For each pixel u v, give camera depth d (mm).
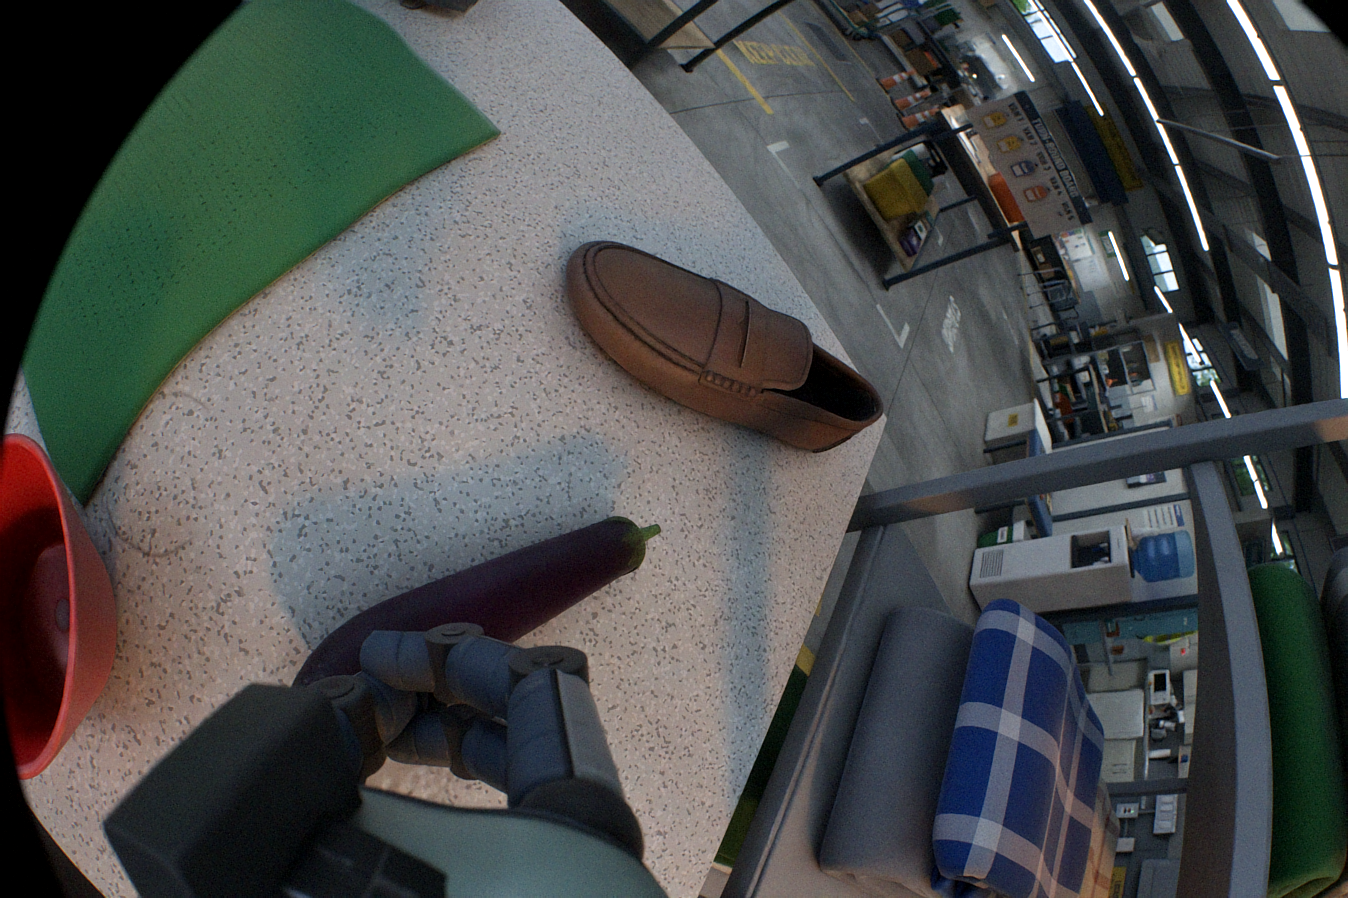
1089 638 4932
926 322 3408
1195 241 7680
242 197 130
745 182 2039
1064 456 493
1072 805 521
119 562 102
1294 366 4125
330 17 116
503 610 229
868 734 496
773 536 446
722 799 365
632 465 347
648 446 359
